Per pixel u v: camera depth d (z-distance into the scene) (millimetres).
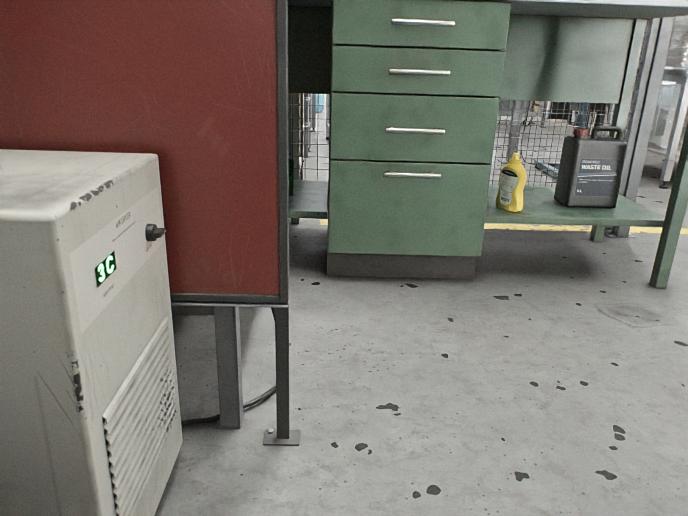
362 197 1736
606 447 1103
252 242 935
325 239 2245
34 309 560
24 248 538
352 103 1637
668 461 1070
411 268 1887
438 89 1629
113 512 696
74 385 592
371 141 1677
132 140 872
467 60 1603
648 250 2250
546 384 1307
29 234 533
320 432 1117
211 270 950
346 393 1246
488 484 997
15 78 836
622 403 1245
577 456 1075
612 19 2040
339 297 1726
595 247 2263
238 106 858
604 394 1276
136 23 814
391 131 1625
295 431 1111
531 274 1961
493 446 1094
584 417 1192
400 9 1552
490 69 1613
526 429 1147
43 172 699
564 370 1368
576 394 1272
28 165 734
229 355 1061
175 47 826
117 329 695
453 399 1238
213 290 963
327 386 1269
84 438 616
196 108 857
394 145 1682
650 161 4219
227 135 873
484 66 1610
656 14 1824
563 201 1983
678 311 1712
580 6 1633
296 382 1280
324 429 1126
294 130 2282
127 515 731
